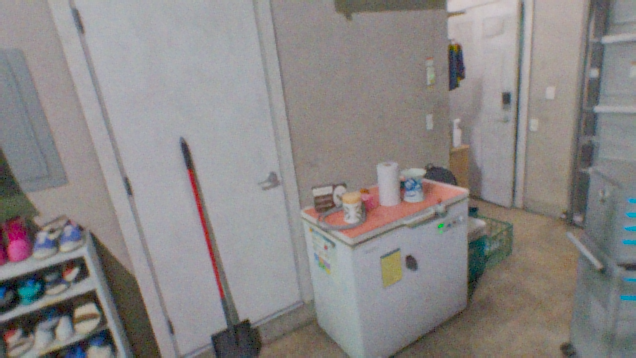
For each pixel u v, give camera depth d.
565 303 2.394
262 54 1.991
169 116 1.814
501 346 2.120
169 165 1.862
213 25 1.832
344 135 2.387
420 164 2.812
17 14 1.445
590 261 1.569
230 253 2.139
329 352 2.242
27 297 1.453
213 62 1.869
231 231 2.114
